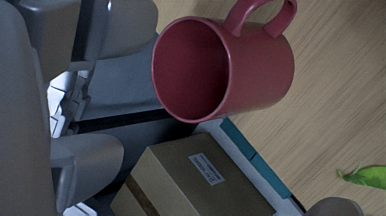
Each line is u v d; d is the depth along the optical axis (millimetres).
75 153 146
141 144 1545
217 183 1307
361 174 338
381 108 327
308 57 361
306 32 359
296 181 381
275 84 349
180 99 358
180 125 1632
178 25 330
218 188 1292
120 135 1391
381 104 327
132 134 1439
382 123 328
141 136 1494
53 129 366
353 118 342
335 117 351
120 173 1617
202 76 393
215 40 391
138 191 1316
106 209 1463
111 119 1150
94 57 128
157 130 1538
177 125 1614
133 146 1516
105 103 1191
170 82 359
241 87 309
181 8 444
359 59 334
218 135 1473
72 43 109
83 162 146
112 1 124
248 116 406
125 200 1362
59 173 142
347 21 337
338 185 356
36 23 87
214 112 308
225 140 1456
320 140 362
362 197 344
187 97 366
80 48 127
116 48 133
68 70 123
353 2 332
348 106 343
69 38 106
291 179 384
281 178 390
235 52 300
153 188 1271
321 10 349
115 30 128
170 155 1292
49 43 94
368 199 341
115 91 1176
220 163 1392
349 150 347
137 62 1135
